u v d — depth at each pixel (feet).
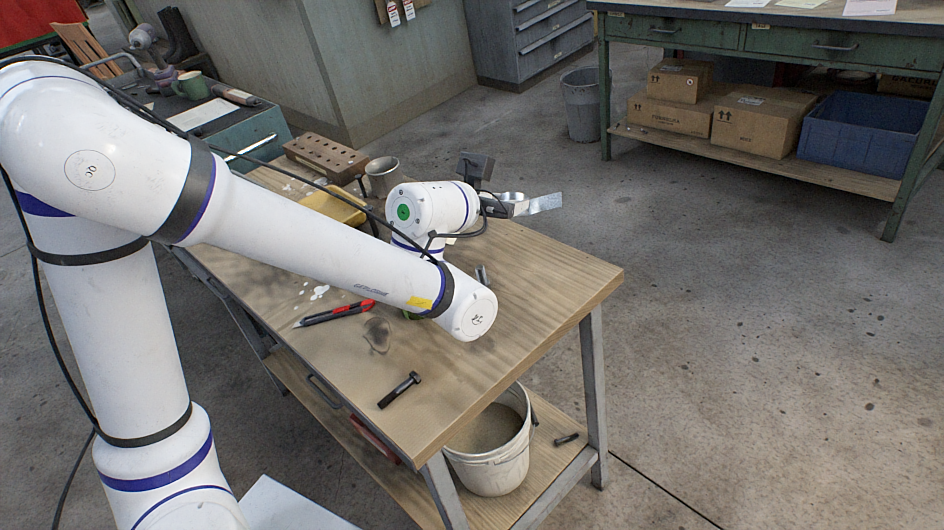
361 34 11.866
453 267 3.239
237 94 6.771
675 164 10.046
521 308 3.841
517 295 3.948
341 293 4.317
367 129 12.814
